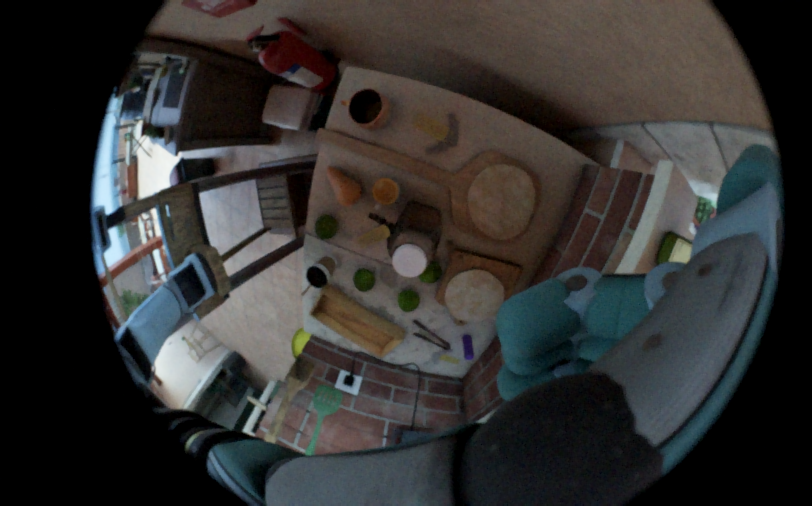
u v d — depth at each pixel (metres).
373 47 0.548
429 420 0.516
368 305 0.630
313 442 0.264
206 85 0.512
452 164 0.511
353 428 0.402
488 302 0.592
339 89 0.455
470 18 0.296
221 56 0.487
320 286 0.488
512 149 0.498
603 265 0.351
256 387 2.747
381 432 0.421
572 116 0.560
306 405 0.404
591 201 0.445
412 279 0.599
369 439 0.381
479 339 0.670
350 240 0.568
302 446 0.256
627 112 0.340
